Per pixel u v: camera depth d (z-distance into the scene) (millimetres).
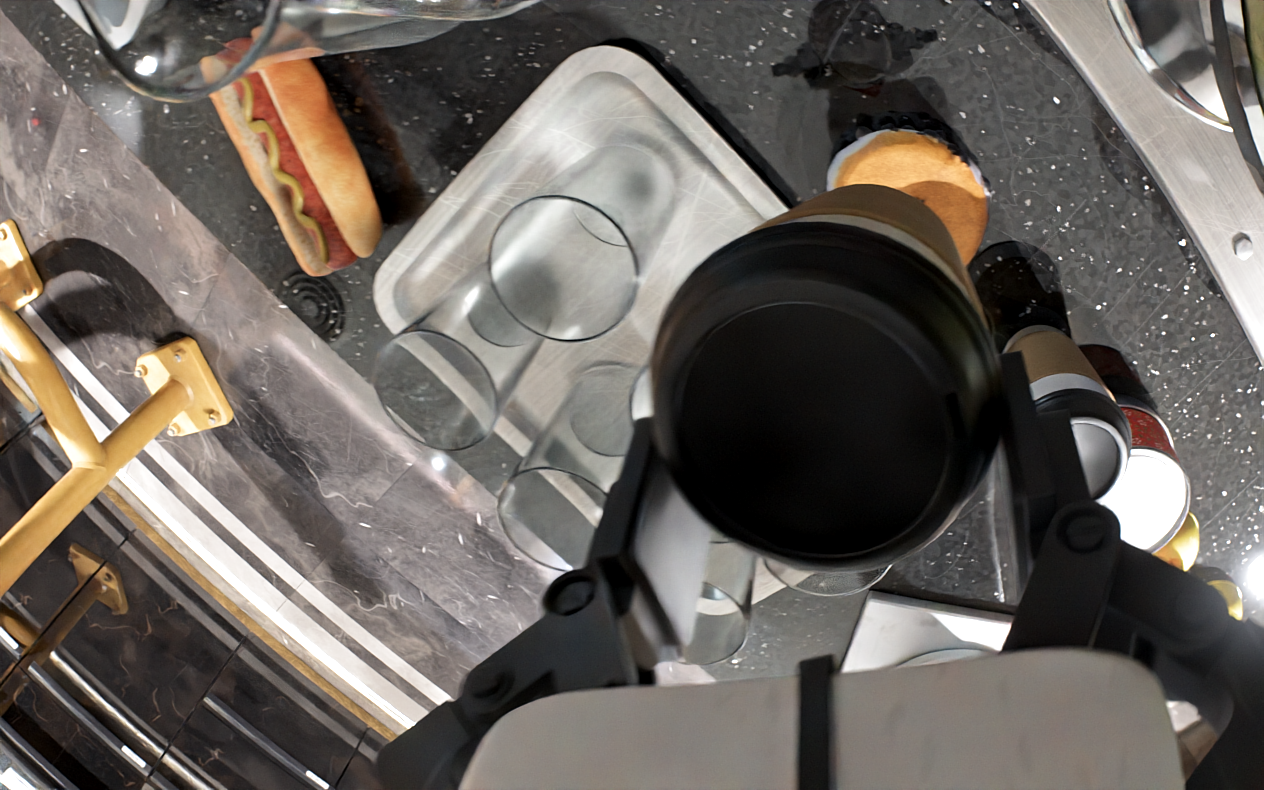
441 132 458
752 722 105
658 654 155
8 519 1841
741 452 152
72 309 1861
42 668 1714
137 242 1693
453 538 1918
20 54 1488
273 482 1978
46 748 1607
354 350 553
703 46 403
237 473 1998
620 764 106
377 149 472
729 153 412
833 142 414
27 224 1752
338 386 1764
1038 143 385
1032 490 123
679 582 165
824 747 96
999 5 354
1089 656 93
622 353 503
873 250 135
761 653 614
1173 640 100
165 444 2021
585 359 511
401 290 506
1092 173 385
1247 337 402
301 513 2010
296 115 425
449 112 451
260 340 1751
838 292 130
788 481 151
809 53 392
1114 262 405
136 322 1822
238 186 506
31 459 1982
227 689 2093
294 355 1749
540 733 116
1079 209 397
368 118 462
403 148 468
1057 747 85
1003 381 144
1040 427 132
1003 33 361
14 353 1419
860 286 129
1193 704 102
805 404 143
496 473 580
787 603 582
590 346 506
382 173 480
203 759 1921
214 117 482
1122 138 370
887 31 376
